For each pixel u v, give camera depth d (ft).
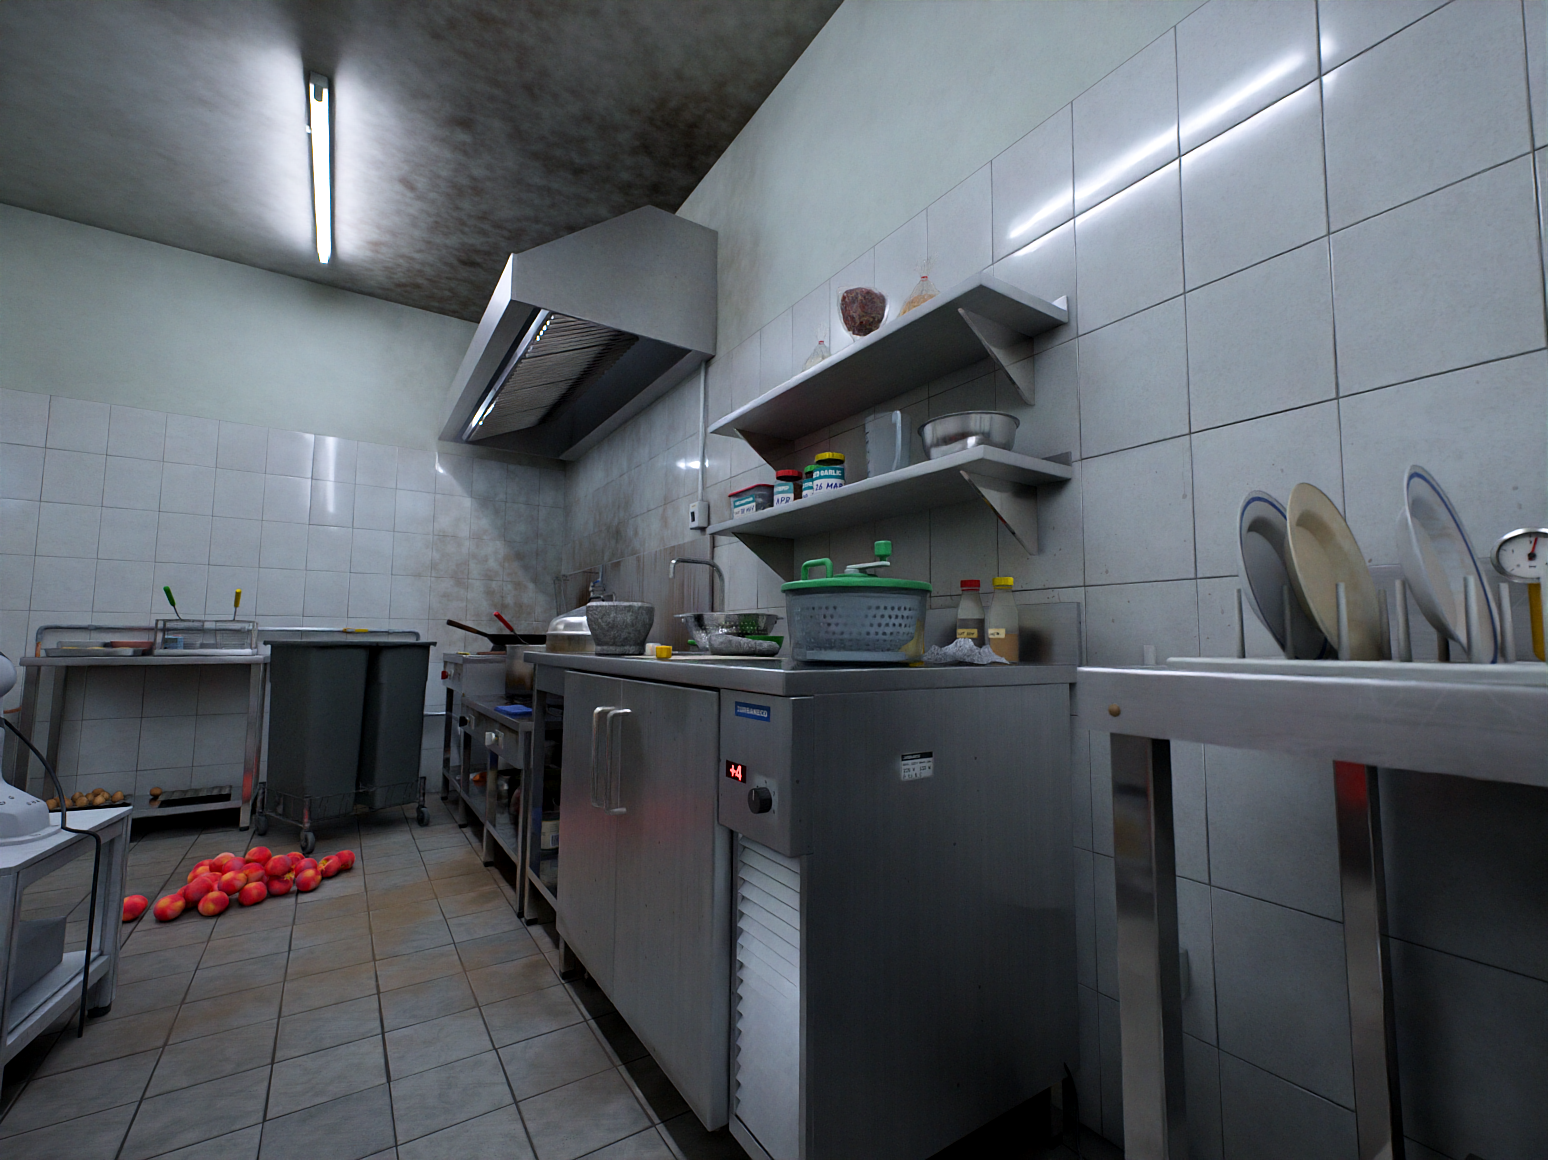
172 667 10.749
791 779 2.940
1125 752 1.982
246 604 11.307
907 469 4.363
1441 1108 2.799
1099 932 4.039
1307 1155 3.159
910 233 5.739
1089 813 4.127
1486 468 2.779
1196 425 3.724
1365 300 3.137
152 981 5.687
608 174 9.236
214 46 7.336
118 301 10.678
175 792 10.227
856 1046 3.043
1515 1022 2.641
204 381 11.193
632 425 11.136
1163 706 1.832
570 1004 5.353
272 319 11.755
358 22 7.022
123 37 7.249
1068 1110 4.150
